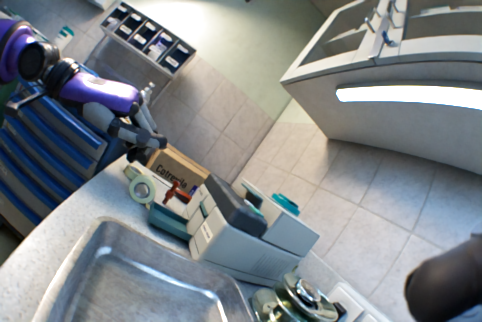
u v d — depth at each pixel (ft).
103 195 0.860
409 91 0.743
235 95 3.787
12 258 0.184
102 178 0.995
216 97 3.672
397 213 1.195
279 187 2.839
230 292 0.730
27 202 1.380
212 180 1.282
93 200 0.752
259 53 3.722
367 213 1.471
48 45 0.553
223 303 0.702
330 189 2.028
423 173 1.108
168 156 2.302
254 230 0.929
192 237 1.065
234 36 3.452
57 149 1.492
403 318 0.625
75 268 0.305
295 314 0.606
